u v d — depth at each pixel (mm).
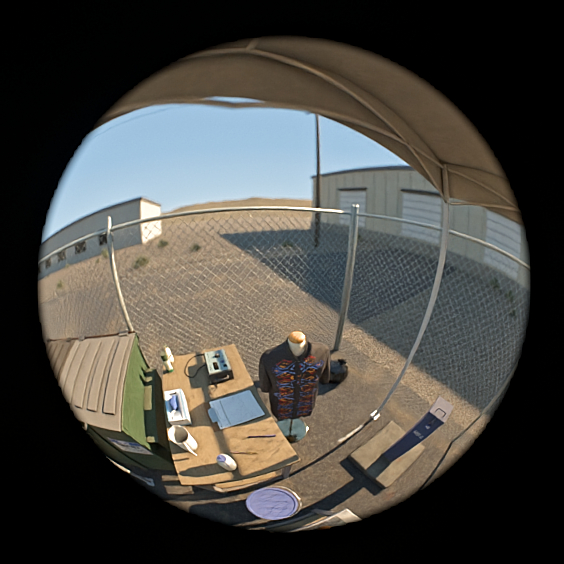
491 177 314
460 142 329
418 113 308
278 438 738
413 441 668
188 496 452
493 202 382
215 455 583
